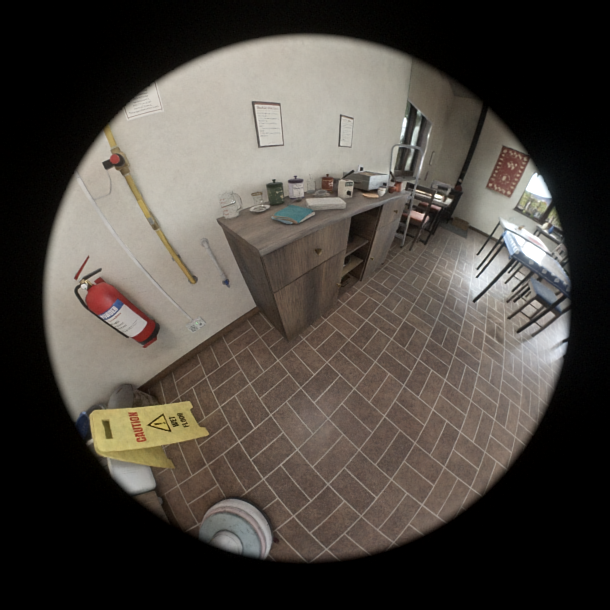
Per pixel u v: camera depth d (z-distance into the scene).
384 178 1.021
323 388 0.965
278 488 0.585
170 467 0.558
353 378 0.997
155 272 0.646
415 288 1.545
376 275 1.699
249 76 0.383
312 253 0.700
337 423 0.818
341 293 1.374
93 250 0.387
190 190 0.569
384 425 0.784
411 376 0.967
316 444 0.745
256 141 0.618
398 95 0.888
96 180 0.284
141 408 0.549
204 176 0.574
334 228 0.705
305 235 0.579
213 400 0.906
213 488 0.553
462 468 0.519
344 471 0.638
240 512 0.430
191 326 0.940
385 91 0.796
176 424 0.645
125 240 0.475
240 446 0.730
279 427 0.812
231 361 1.100
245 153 0.626
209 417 0.830
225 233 0.772
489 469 0.454
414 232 2.488
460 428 0.681
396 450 0.679
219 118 0.451
